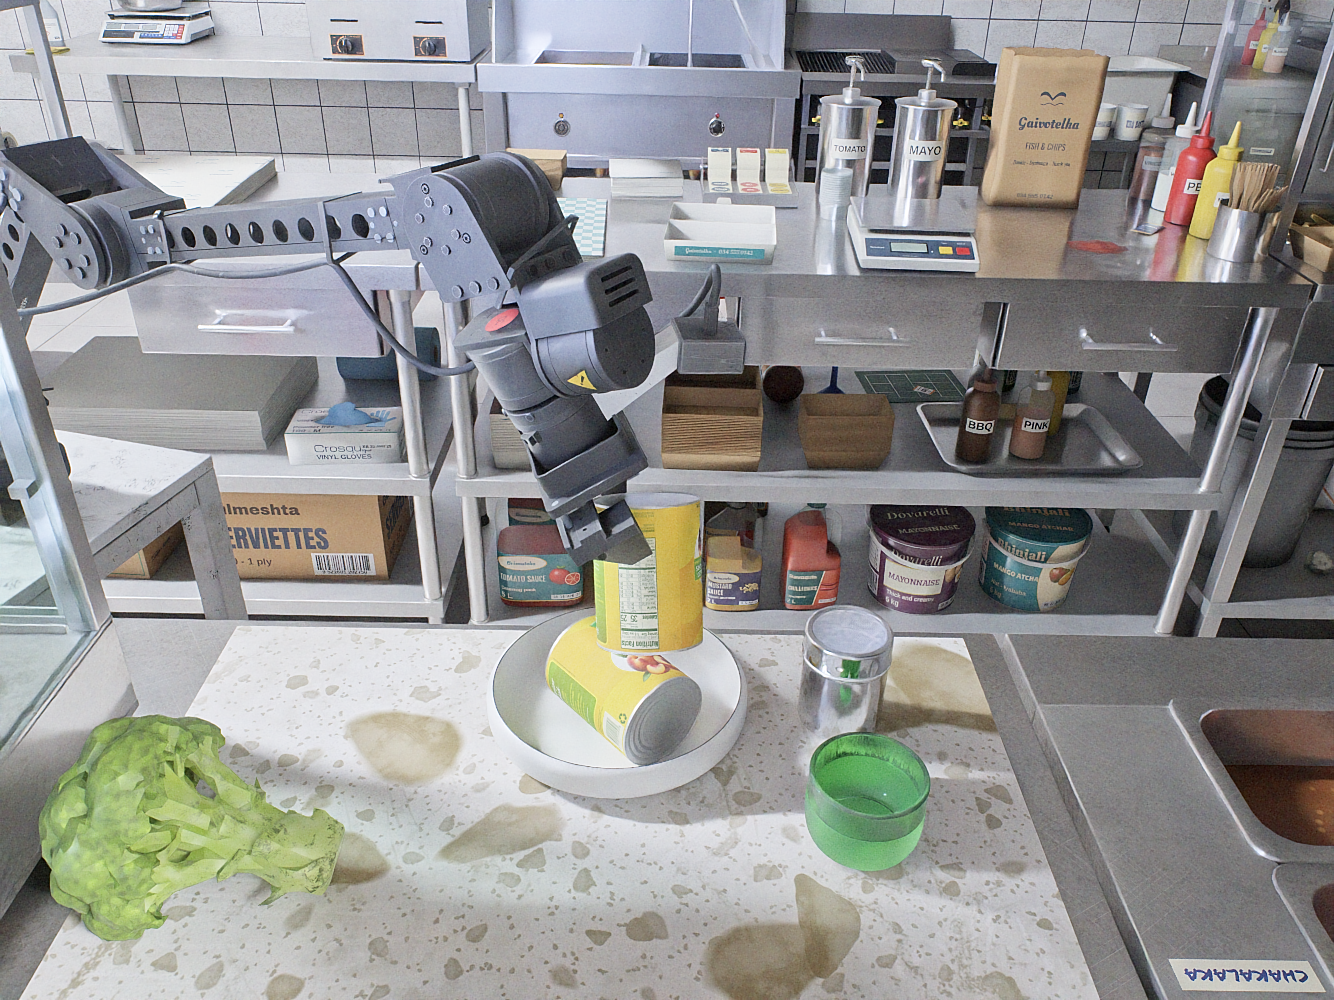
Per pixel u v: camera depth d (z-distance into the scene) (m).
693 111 4.045
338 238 0.730
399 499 2.380
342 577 2.293
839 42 4.393
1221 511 2.304
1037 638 0.964
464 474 2.078
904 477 2.124
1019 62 2.115
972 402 2.126
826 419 2.080
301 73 3.875
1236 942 0.690
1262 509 2.255
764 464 2.160
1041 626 2.293
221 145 4.647
